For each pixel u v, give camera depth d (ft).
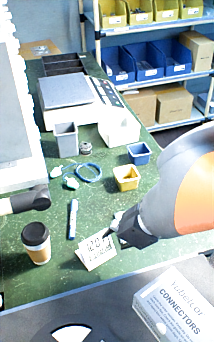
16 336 1.845
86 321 1.849
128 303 1.979
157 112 8.232
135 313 1.931
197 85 9.619
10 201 1.751
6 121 1.761
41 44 6.855
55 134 3.389
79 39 7.683
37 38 7.373
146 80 7.329
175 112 8.223
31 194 1.784
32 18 7.079
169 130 9.046
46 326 1.833
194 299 1.818
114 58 7.887
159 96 8.116
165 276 1.933
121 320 1.901
